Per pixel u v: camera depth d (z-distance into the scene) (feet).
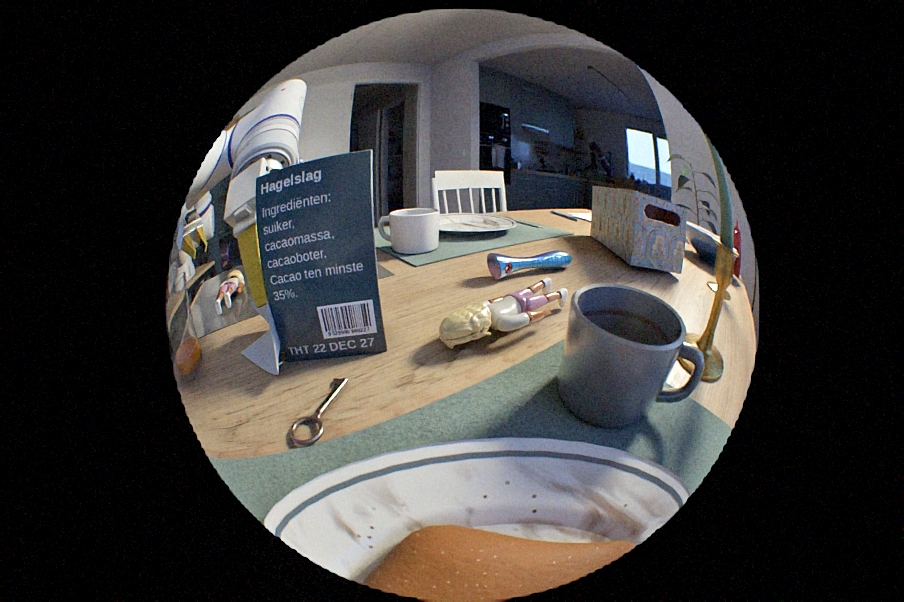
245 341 0.712
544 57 6.137
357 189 0.538
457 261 1.364
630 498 0.264
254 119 0.568
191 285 2.063
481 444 0.396
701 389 0.501
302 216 0.521
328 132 6.976
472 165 8.371
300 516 0.227
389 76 7.289
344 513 0.267
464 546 0.220
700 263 1.723
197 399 0.398
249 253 0.610
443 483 0.341
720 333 0.732
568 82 8.584
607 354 0.407
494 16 2.895
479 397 0.570
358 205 0.554
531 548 0.212
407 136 10.834
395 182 15.650
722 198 0.398
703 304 0.981
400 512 0.293
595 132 13.172
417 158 9.738
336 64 5.508
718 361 0.548
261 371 0.598
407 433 0.479
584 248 1.669
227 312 0.878
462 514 0.303
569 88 9.488
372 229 0.586
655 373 0.379
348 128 7.568
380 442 0.453
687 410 0.444
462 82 7.203
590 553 0.172
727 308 0.939
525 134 12.095
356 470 0.335
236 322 0.810
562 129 11.909
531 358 0.685
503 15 2.684
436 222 1.430
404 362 0.686
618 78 5.678
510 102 9.571
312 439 0.420
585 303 0.574
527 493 0.324
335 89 6.178
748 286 2.446
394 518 0.282
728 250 0.426
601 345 0.412
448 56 6.977
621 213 1.380
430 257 1.390
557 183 11.914
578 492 0.309
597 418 0.456
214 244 5.136
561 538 0.254
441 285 1.107
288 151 0.700
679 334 0.417
